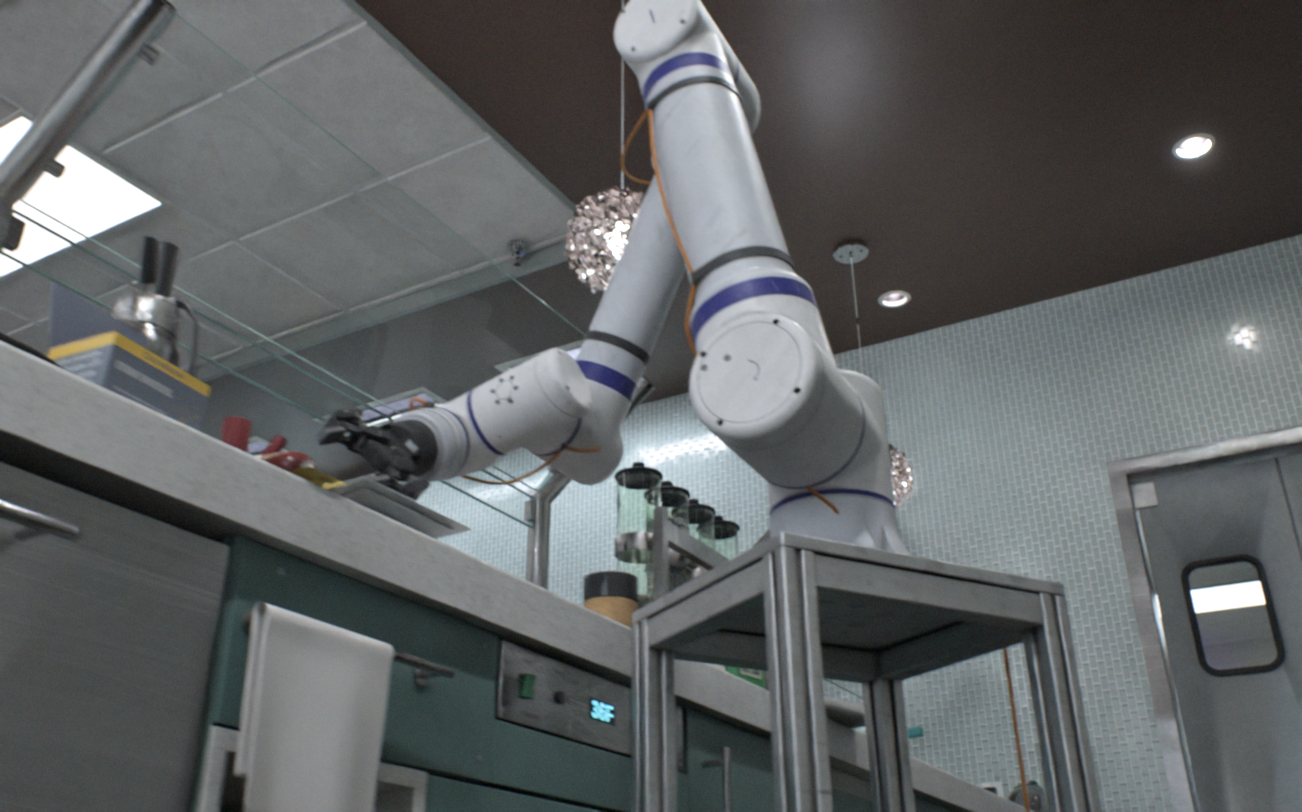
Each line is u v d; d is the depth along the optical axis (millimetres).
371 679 1111
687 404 5448
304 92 3730
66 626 897
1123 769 3923
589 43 3435
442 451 1512
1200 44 3425
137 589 959
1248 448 4099
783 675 1178
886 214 4193
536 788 1362
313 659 1056
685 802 1653
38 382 902
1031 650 1363
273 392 1928
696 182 1515
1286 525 4009
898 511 4697
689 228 1503
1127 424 4356
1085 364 4528
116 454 948
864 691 1621
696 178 1518
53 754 865
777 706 1177
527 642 1404
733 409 1322
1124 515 4230
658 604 1452
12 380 883
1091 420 4432
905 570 1294
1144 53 3459
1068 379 4541
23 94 3746
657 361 5199
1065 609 1375
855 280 4589
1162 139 3811
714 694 1761
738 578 1298
